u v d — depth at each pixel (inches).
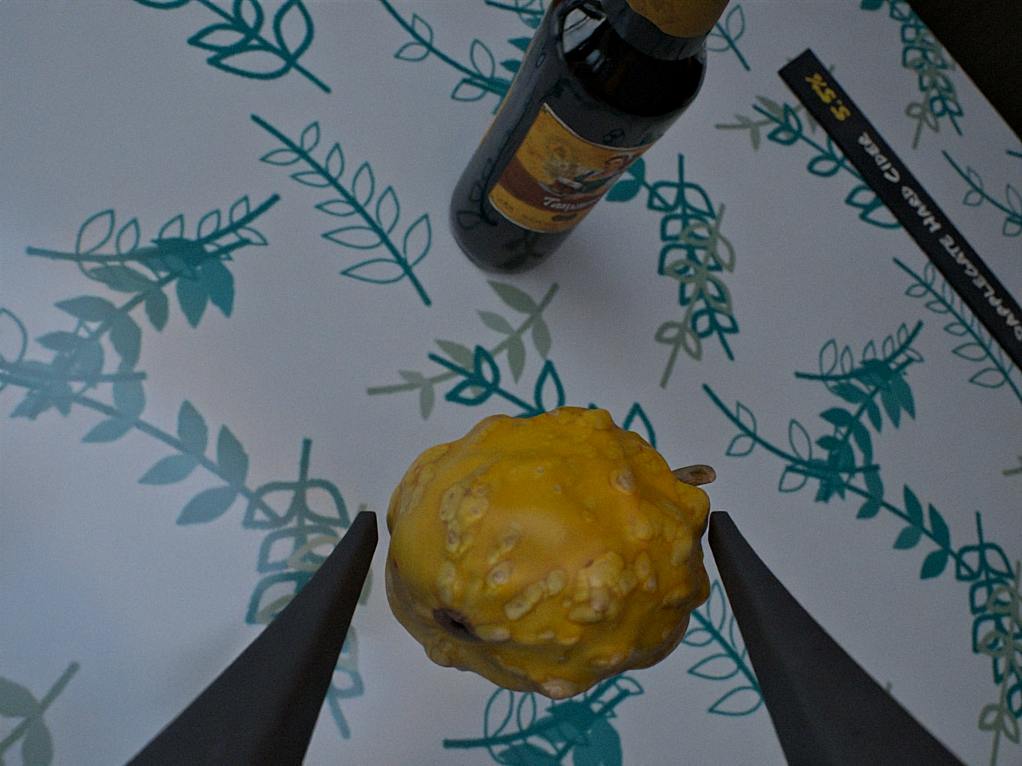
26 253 14.68
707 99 21.15
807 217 21.23
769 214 20.82
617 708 16.10
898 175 22.43
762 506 18.45
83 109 15.70
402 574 6.26
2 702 12.82
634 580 6.03
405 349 16.59
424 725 14.82
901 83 23.86
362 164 17.37
